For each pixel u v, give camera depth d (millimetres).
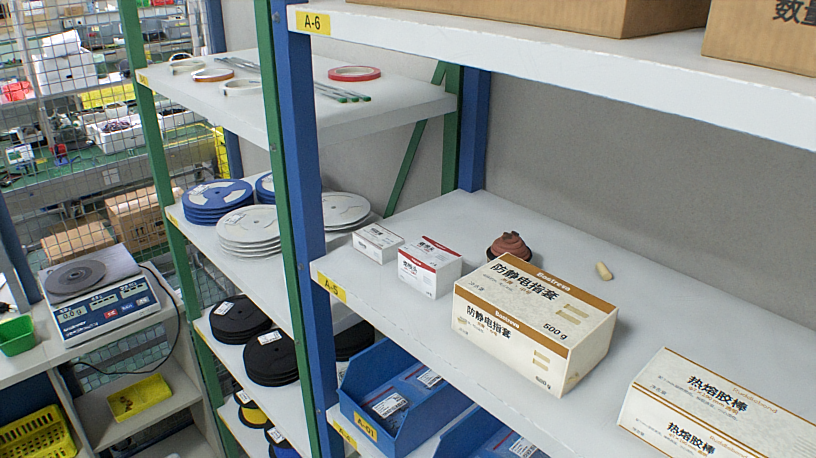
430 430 862
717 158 675
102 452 1864
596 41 377
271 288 1011
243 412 1642
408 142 1143
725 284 721
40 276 1463
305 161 696
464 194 981
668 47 369
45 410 1632
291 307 870
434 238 833
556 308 562
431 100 893
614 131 777
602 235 853
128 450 1982
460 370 575
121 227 1833
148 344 1874
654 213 771
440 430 886
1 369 1258
